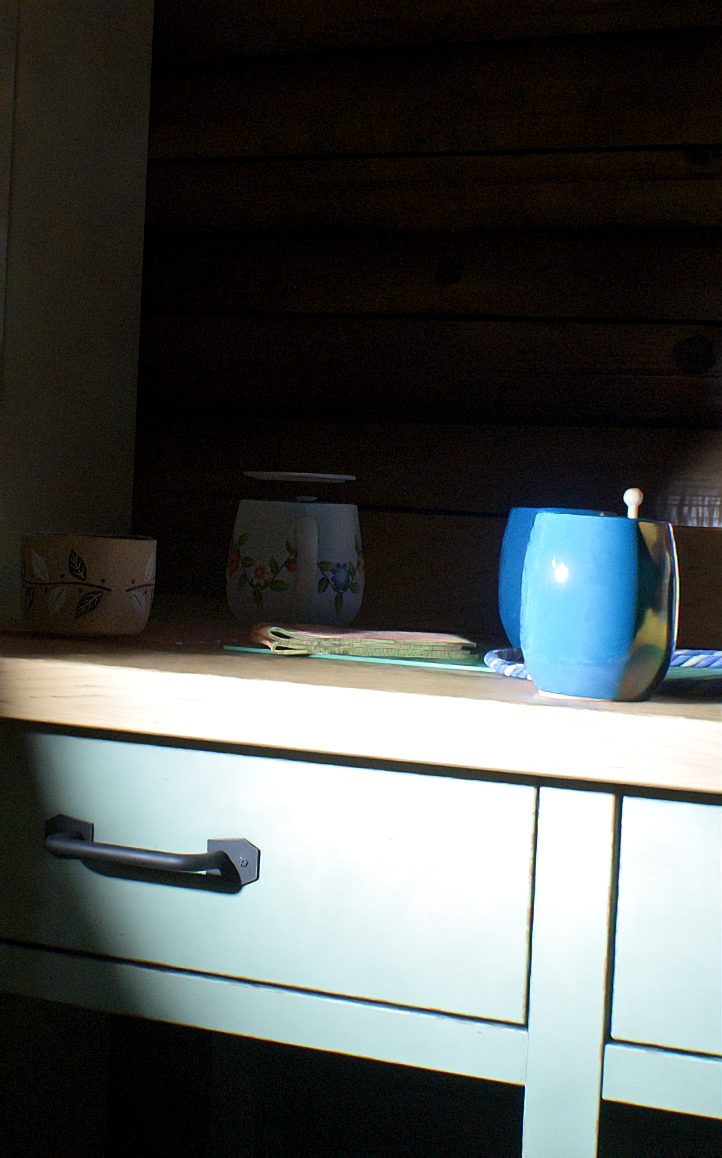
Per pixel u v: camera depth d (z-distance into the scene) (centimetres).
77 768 144.7
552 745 124.7
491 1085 195.4
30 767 146.6
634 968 125.4
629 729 122.5
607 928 126.1
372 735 130.4
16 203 200.2
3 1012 202.6
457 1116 197.1
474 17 199.8
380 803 133.7
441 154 200.3
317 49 208.9
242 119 210.4
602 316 191.7
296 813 136.5
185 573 213.8
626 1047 125.6
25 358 202.0
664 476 189.3
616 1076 125.8
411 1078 199.4
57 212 204.7
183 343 213.4
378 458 203.3
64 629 162.6
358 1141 203.5
